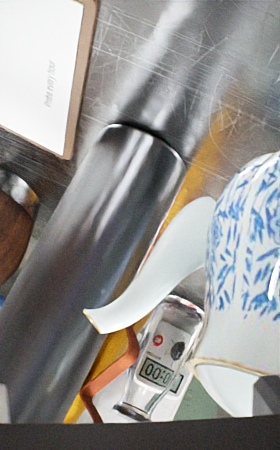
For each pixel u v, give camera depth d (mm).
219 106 394
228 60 351
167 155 458
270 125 387
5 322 409
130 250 437
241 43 333
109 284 426
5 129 568
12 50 434
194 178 491
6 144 597
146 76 401
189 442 83
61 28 386
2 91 495
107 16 363
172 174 462
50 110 488
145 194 445
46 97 473
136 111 444
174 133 447
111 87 430
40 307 407
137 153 450
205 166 468
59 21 380
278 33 313
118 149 452
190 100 403
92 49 400
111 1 349
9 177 647
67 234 428
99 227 428
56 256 422
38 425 89
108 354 628
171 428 87
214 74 368
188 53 362
